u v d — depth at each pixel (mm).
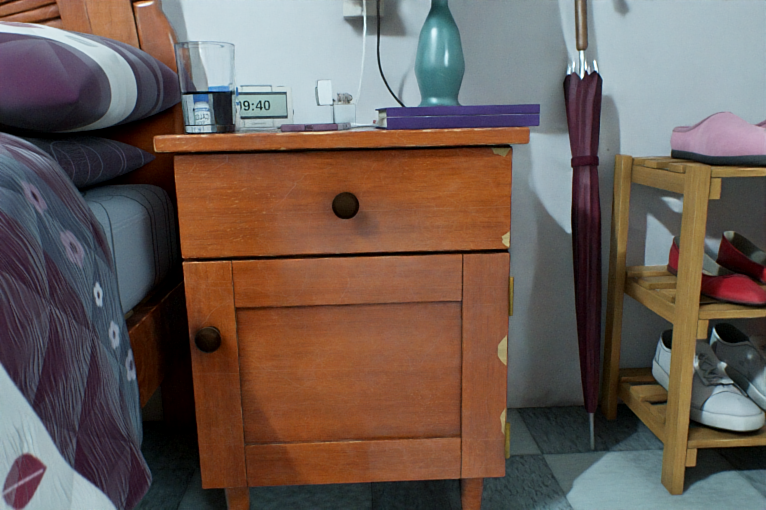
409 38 1101
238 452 812
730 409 941
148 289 916
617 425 1171
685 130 1024
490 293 781
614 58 1121
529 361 1232
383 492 979
